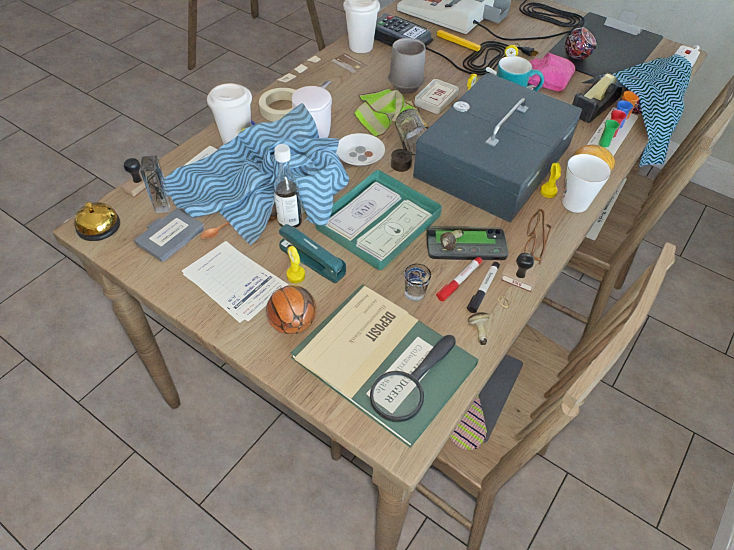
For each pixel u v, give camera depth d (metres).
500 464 1.069
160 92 2.743
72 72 2.827
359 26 1.537
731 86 1.408
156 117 2.624
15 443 1.672
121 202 1.225
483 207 1.229
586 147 1.317
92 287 2.024
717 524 1.578
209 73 2.850
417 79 1.457
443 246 1.141
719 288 2.088
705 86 2.191
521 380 1.320
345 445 0.926
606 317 1.198
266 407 1.760
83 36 3.032
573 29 1.696
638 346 1.927
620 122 1.358
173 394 1.686
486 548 1.526
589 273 1.606
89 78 2.799
